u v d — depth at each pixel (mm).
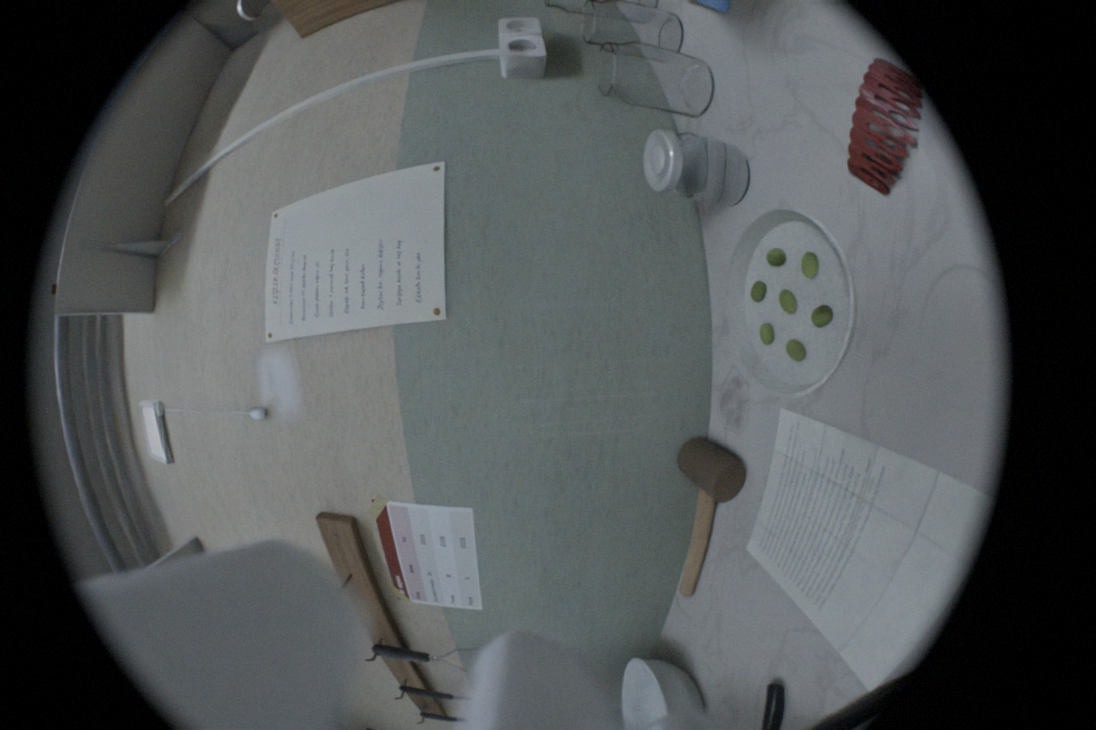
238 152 307
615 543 378
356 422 361
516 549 380
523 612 396
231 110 287
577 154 320
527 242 335
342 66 291
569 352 349
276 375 355
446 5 271
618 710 390
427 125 315
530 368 352
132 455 397
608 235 333
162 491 402
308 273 337
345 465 369
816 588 121
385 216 329
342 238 331
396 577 389
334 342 350
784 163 150
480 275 340
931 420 51
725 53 141
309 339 350
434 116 313
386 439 363
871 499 94
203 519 400
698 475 294
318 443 366
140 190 199
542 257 337
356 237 332
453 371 353
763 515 222
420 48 291
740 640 193
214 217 323
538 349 349
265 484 378
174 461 385
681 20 163
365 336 349
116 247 178
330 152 317
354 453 366
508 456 364
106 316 341
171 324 347
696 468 302
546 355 350
